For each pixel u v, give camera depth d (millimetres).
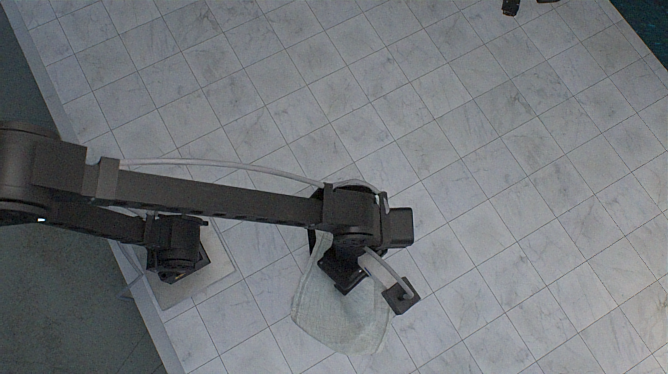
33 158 434
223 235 1003
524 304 991
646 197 1071
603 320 989
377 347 948
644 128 1119
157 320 952
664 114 1132
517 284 1002
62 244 1699
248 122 1078
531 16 1193
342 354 947
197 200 529
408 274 998
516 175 1071
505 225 1037
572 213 1052
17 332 1610
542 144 1096
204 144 1058
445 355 956
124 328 1629
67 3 1143
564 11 1202
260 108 1089
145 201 497
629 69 1163
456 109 1111
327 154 1065
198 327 949
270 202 580
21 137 432
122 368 1593
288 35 1146
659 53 1163
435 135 1090
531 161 1083
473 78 1136
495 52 1159
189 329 947
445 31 1170
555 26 1188
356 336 926
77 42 1115
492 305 988
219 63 1117
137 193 494
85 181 469
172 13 1149
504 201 1053
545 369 957
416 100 1113
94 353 1603
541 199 1058
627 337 982
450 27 1173
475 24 1179
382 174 1058
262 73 1114
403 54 1146
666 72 1165
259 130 1074
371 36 1156
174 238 777
